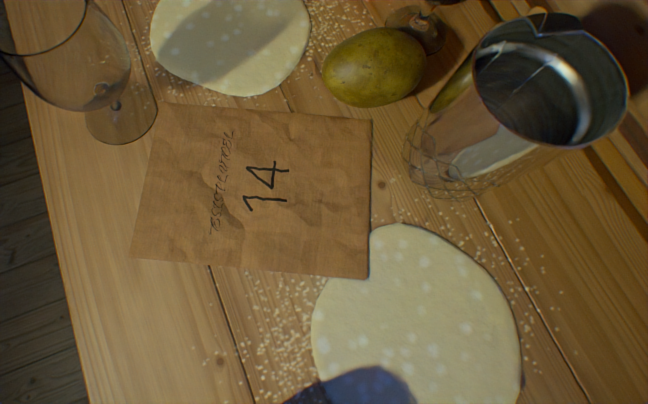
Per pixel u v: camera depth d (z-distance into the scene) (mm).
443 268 331
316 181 357
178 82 392
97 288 329
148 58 401
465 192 314
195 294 328
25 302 1121
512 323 317
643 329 319
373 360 309
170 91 388
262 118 376
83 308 324
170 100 385
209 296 327
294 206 350
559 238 342
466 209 350
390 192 355
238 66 394
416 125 328
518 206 351
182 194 353
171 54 398
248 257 335
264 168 361
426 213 349
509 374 306
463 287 326
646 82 386
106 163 365
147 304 325
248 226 344
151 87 392
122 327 320
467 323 317
